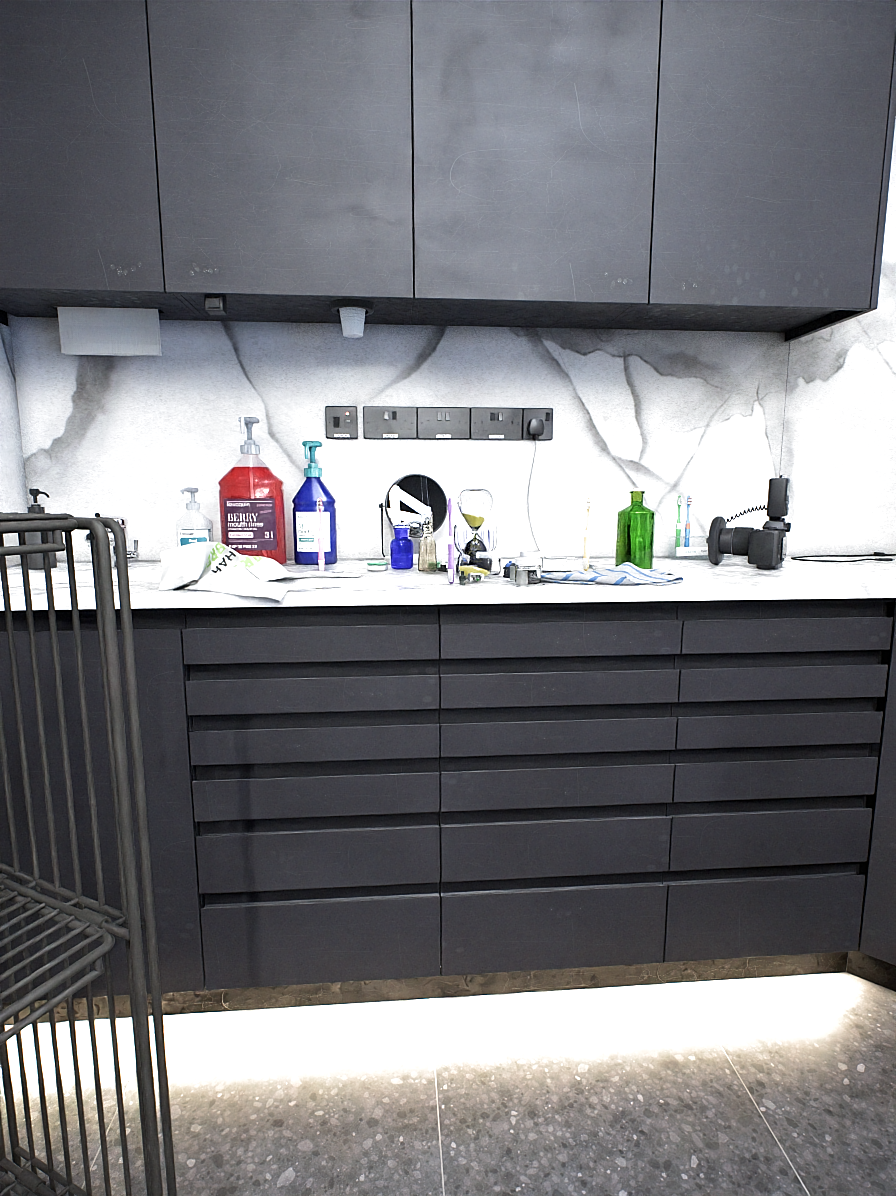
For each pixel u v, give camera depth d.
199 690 1.318
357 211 1.424
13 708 1.293
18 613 1.268
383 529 1.883
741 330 1.863
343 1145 1.193
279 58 1.366
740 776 1.447
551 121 1.428
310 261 1.432
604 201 1.463
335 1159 1.168
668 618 1.410
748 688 1.416
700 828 1.459
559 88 1.419
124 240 1.396
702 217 1.486
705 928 1.500
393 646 1.337
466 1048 1.400
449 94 1.403
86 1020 1.475
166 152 1.376
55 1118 1.244
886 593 1.386
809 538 1.993
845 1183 1.127
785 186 1.490
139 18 1.334
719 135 1.461
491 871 1.433
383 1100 1.281
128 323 1.652
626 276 1.492
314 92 1.382
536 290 1.481
